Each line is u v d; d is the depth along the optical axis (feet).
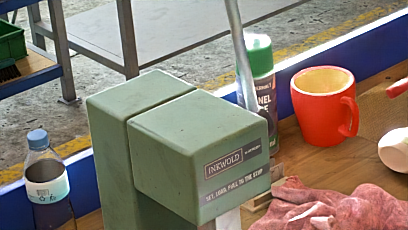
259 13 13.624
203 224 3.920
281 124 5.983
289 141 5.795
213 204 3.915
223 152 3.858
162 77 4.370
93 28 13.625
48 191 4.702
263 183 4.064
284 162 5.593
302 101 5.554
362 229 4.701
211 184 3.872
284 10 13.769
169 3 14.216
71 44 13.321
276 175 5.283
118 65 12.555
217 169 3.865
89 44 13.153
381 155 5.357
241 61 4.148
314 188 5.332
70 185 5.148
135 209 4.263
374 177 5.380
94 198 5.279
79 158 5.145
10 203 4.942
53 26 12.600
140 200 4.253
